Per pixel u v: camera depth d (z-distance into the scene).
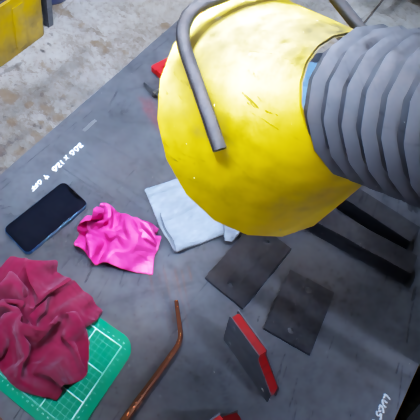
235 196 0.719
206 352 1.038
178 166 0.746
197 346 1.045
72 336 1.027
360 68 0.567
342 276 1.138
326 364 1.027
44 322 1.064
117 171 1.295
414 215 1.232
